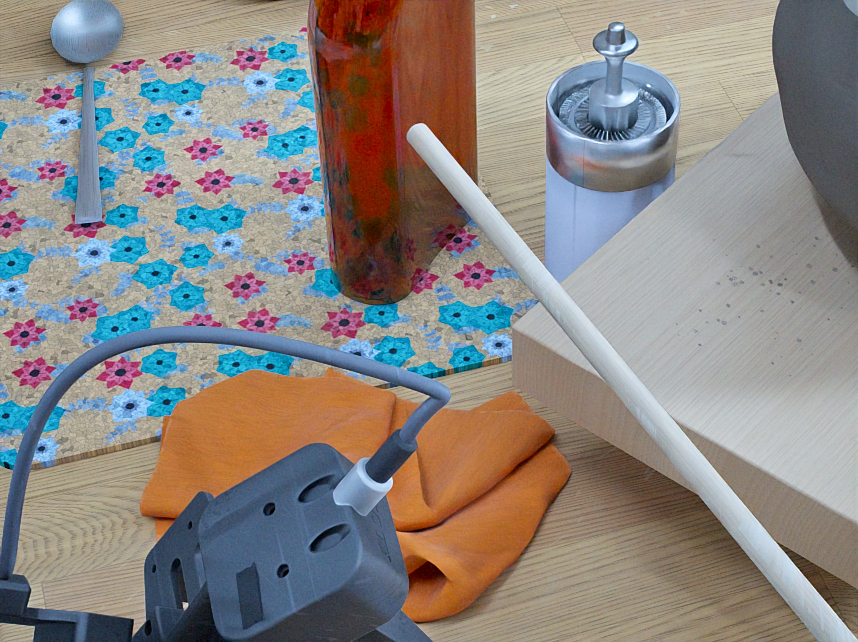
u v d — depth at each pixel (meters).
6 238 0.940
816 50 0.707
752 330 0.753
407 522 0.782
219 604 0.509
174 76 1.026
